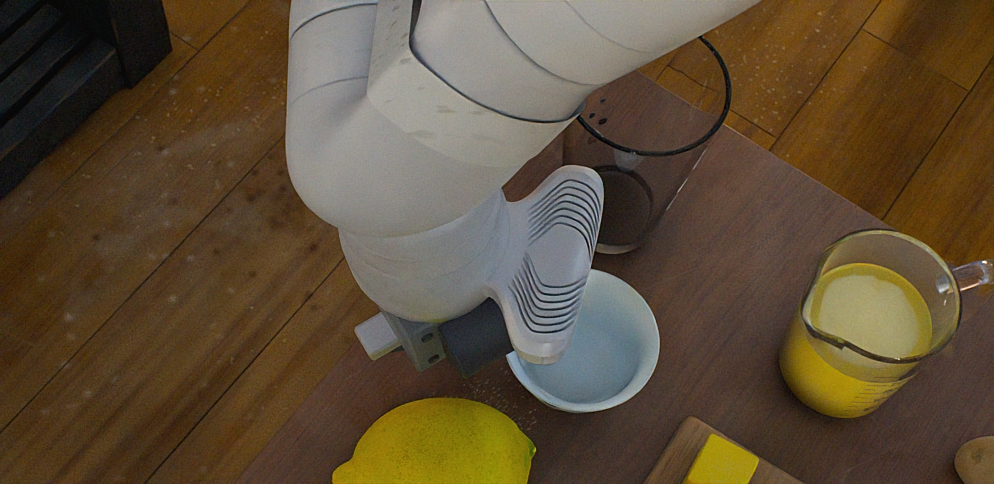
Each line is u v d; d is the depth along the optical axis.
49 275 1.879
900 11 2.169
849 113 2.079
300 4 0.499
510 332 0.639
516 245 0.648
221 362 1.841
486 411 0.762
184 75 2.031
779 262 0.882
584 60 0.418
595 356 0.835
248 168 1.971
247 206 1.944
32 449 1.773
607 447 0.820
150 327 1.856
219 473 1.775
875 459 0.828
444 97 0.442
